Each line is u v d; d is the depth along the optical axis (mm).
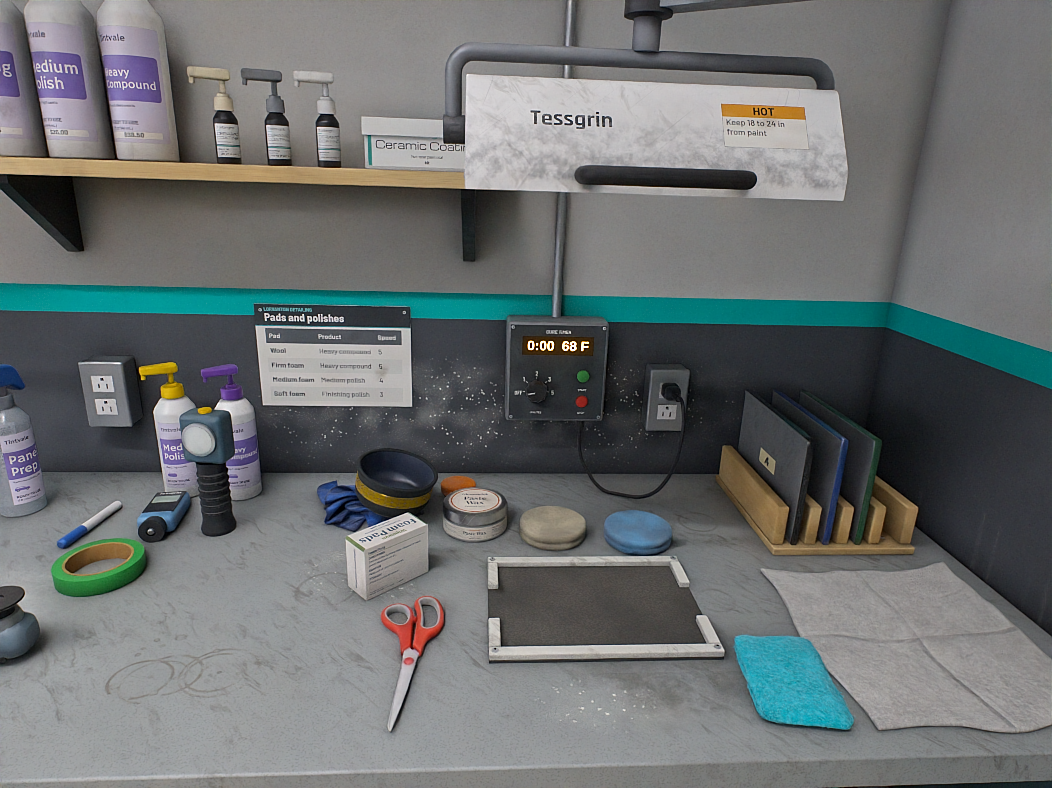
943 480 1045
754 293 1164
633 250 1128
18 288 1085
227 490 994
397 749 637
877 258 1159
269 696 696
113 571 860
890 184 1121
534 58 650
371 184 909
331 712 678
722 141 609
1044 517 858
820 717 676
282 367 1150
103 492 1115
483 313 1146
